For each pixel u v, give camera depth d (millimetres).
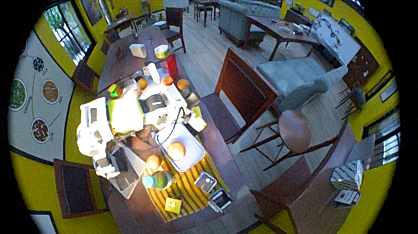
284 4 2716
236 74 672
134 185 424
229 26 1818
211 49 1971
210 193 433
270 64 1245
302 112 1460
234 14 1489
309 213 251
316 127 1360
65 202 263
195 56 1874
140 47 673
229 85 785
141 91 580
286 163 1178
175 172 467
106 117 191
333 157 333
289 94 992
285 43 2366
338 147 350
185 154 424
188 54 1903
